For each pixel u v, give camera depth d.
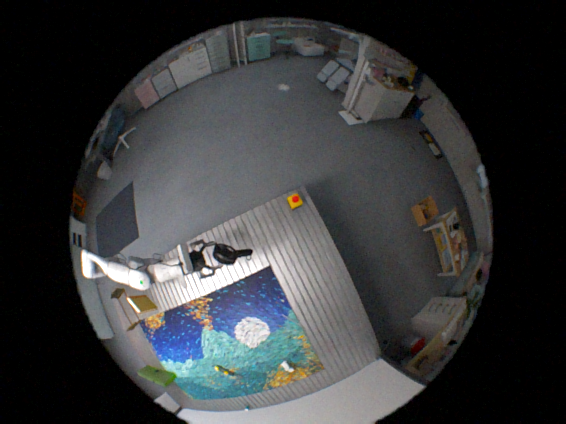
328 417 0.569
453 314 1.040
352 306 1.056
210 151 2.112
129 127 2.289
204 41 1.500
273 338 1.014
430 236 1.957
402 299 1.807
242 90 2.353
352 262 1.889
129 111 2.220
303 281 1.084
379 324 1.755
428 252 1.916
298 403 0.845
